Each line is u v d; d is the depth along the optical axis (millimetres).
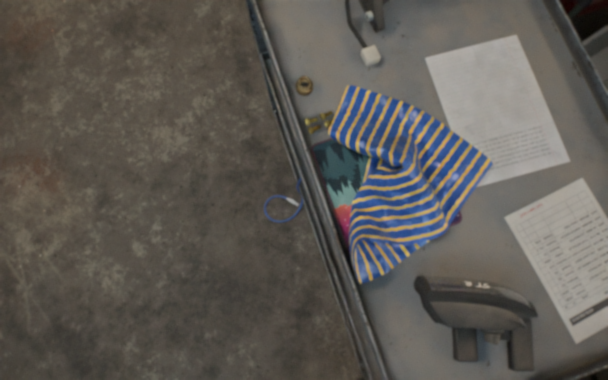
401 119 703
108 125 1638
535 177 681
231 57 1697
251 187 1573
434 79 722
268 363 1432
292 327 1457
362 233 616
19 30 1743
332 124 692
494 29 743
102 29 1736
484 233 662
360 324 961
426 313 636
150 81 1678
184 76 1681
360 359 1265
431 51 735
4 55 1717
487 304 567
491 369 616
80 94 1670
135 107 1654
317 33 747
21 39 1733
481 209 670
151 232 1540
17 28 1745
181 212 1556
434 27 745
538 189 676
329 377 1418
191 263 1512
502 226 664
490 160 686
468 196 672
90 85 1679
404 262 653
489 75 722
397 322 633
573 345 621
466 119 705
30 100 1669
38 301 1490
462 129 701
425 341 627
